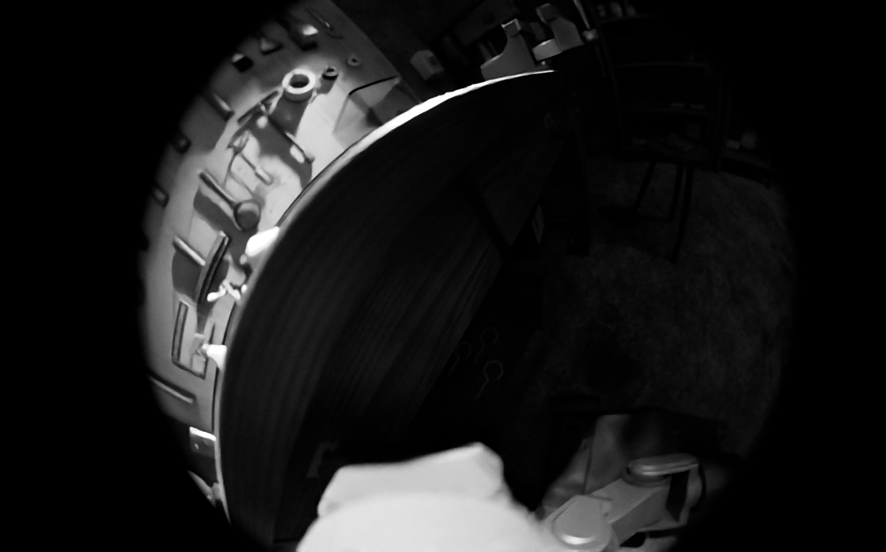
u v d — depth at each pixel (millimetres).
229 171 157
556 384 641
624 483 158
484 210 177
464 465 67
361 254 60
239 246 252
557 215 1110
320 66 193
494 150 152
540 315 545
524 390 700
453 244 146
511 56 188
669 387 347
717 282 330
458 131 74
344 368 97
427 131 63
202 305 160
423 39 356
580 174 512
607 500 113
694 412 221
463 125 75
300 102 229
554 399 495
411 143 60
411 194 68
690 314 399
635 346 521
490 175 158
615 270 732
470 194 165
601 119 1009
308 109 262
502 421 664
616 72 503
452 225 140
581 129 856
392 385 130
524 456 521
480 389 616
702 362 285
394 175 60
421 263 128
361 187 53
